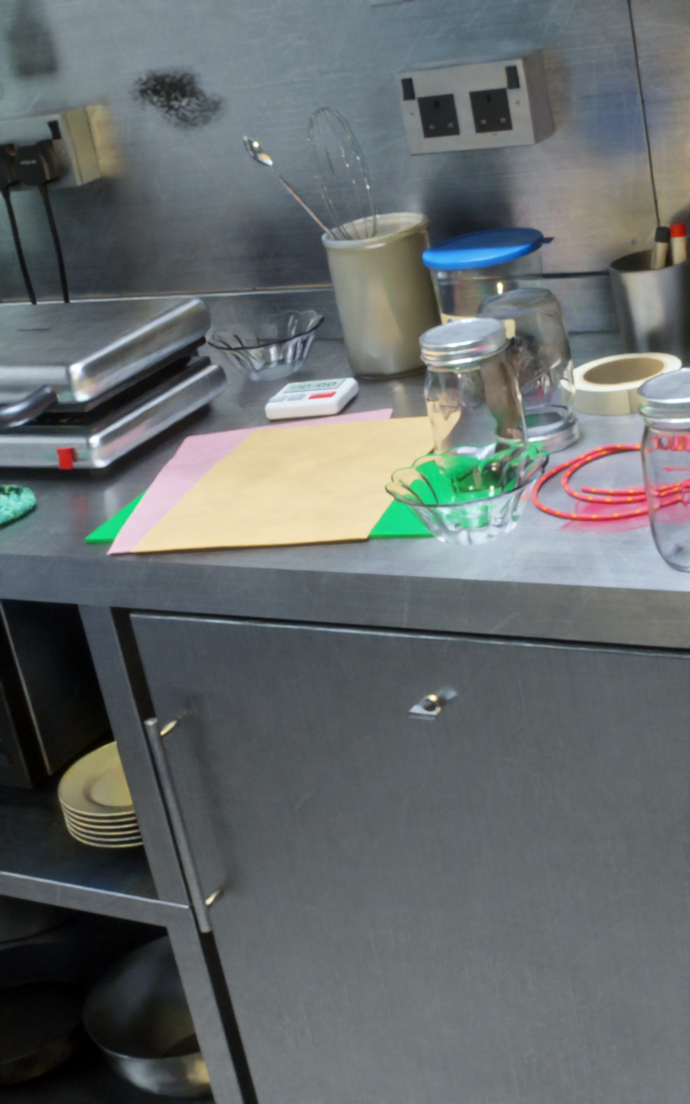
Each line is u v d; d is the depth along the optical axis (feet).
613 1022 4.834
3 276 7.405
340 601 4.585
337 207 6.430
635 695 4.342
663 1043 4.774
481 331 4.714
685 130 5.644
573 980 4.844
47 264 7.253
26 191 6.958
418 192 6.234
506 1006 5.017
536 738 4.556
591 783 4.526
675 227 5.484
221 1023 5.740
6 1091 6.755
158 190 6.808
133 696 5.298
